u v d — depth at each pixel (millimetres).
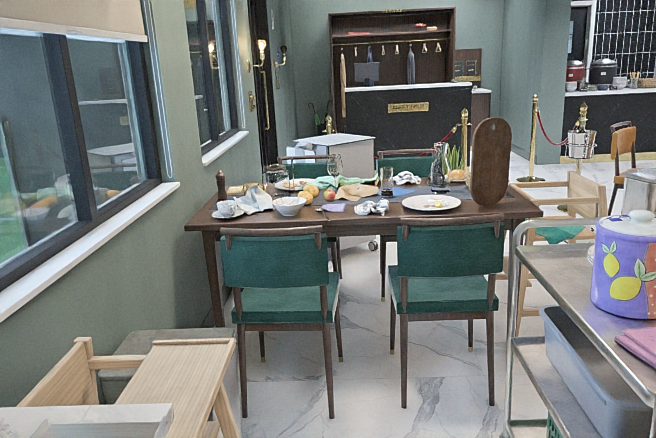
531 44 7018
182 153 2647
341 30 8277
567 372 1521
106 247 1788
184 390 1166
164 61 2437
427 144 6567
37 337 1380
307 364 2656
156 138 2467
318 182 2964
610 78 6892
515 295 1746
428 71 8415
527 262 1571
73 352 1270
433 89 6380
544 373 1611
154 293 2202
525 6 7190
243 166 4165
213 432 1346
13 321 1286
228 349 1306
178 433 1029
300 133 8764
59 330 1484
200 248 2895
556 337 1536
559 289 1419
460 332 2886
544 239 2630
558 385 1550
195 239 2809
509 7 7881
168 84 2479
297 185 3066
